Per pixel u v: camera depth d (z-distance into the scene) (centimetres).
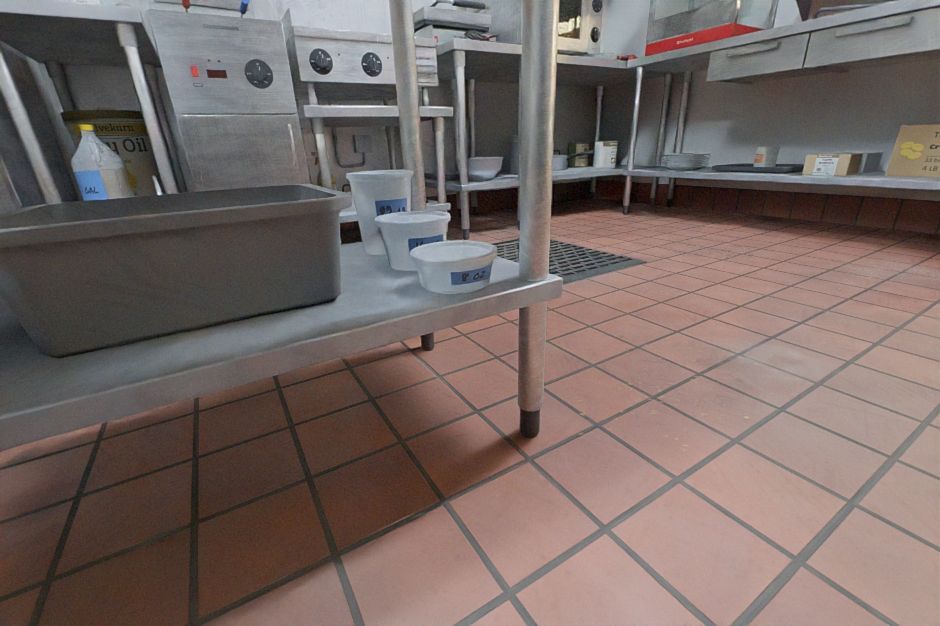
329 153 239.7
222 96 142.7
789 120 228.9
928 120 184.7
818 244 181.5
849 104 206.2
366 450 67.7
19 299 36.4
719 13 202.4
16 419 31.8
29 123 123.8
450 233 235.7
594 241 203.0
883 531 50.1
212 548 51.6
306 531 53.5
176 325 44.0
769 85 233.0
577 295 132.4
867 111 201.2
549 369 89.7
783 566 46.6
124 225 37.4
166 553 51.2
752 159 248.9
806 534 50.2
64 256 36.7
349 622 42.9
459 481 60.6
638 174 255.9
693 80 267.4
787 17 219.1
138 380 35.7
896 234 193.9
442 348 101.1
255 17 202.7
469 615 43.1
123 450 69.8
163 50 131.2
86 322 39.6
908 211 196.6
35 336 38.3
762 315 112.1
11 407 32.4
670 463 62.3
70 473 65.0
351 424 74.3
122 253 38.8
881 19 153.0
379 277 61.9
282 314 49.1
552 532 52.0
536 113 49.4
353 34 164.0
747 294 127.4
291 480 62.0
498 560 48.8
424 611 43.7
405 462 64.7
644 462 62.7
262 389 86.5
